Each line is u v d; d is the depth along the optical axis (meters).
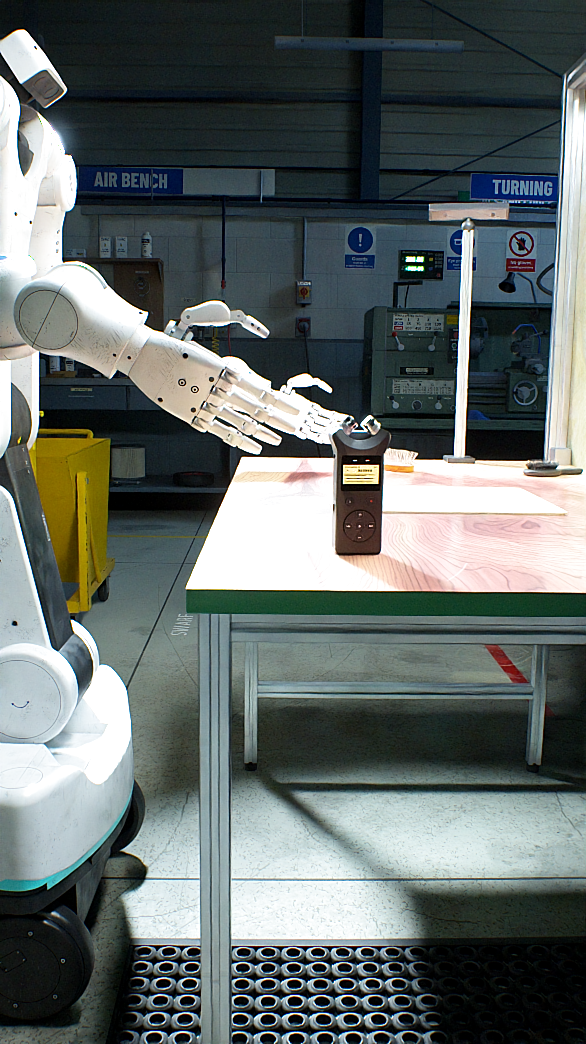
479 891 1.611
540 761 2.096
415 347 5.168
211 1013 0.894
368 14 8.278
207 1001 0.890
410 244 5.841
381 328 5.082
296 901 1.576
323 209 5.759
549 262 5.873
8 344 0.895
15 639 1.351
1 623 1.347
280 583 0.833
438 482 1.608
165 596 3.697
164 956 1.398
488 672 2.809
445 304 5.908
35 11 5.578
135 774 2.068
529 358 5.208
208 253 5.830
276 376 5.968
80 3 8.392
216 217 5.793
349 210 5.763
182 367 0.906
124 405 5.308
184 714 2.436
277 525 1.142
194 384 0.915
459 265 5.865
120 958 1.410
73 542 3.044
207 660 0.831
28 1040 1.225
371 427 0.950
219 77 8.527
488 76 8.563
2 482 1.323
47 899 1.217
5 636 1.350
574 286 1.917
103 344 0.872
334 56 8.512
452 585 0.834
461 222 5.822
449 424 5.044
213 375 0.910
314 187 8.708
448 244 5.842
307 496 1.407
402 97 8.473
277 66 8.506
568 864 1.701
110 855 1.717
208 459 6.052
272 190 5.819
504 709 2.499
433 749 2.229
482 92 8.570
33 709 1.332
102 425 6.003
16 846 1.177
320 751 2.210
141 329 0.899
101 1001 1.310
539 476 1.714
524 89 8.569
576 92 1.859
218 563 0.915
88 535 2.957
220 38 8.468
